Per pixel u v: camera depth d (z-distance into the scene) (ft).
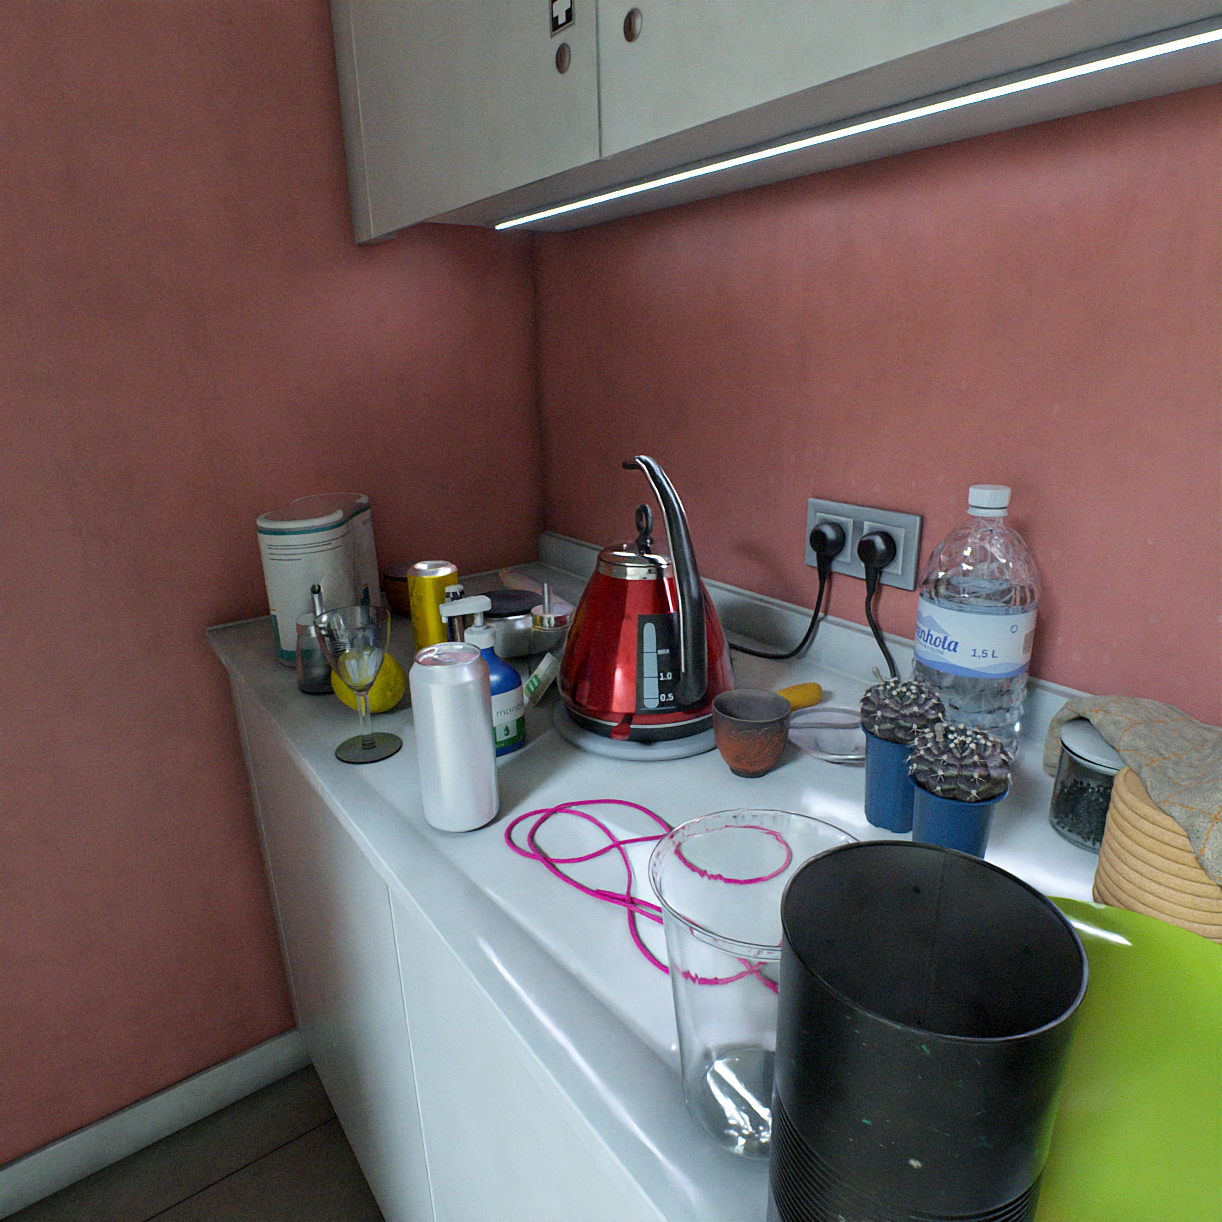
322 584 3.373
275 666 3.497
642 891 1.987
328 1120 4.526
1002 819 2.246
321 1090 4.712
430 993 2.252
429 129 3.085
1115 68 1.853
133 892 4.068
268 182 3.695
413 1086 2.653
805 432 3.249
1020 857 2.077
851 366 3.009
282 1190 4.136
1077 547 2.477
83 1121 4.176
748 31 1.805
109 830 3.931
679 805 2.359
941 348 2.706
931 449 2.813
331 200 3.876
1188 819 1.599
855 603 3.219
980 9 1.398
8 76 3.065
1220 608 2.197
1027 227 2.404
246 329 3.786
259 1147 4.368
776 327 3.260
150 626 3.834
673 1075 1.477
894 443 2.928
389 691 2.918
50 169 3.211
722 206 3.360
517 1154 1.928
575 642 2.699
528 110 2.542
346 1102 3.846
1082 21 1.575
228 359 3.769
